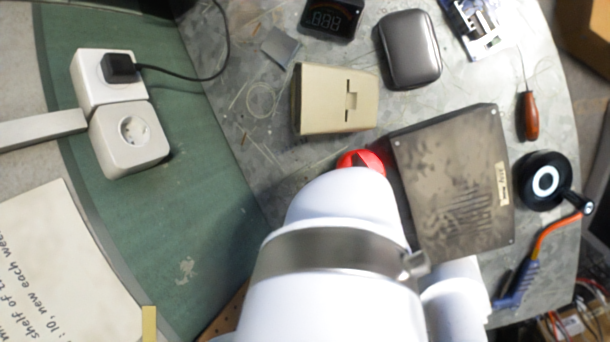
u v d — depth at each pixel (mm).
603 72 534
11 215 127
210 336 261
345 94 265
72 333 140
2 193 124
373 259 74
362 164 154
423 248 309
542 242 284
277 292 70
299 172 418
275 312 63
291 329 57
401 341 53
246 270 385
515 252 310
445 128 253
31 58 163
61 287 150
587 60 562
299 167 415
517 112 256
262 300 71
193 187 351
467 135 243
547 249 282
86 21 235
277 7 337
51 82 186
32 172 156
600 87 585
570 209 250
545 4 603
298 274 72
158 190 294
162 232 279
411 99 314
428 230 297
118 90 235
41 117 163
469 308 255
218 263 341
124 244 228
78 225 187
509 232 253
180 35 421
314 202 118
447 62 278
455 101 290
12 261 116
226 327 288
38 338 110
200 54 416
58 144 187
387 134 343
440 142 260
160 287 247
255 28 362
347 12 291
